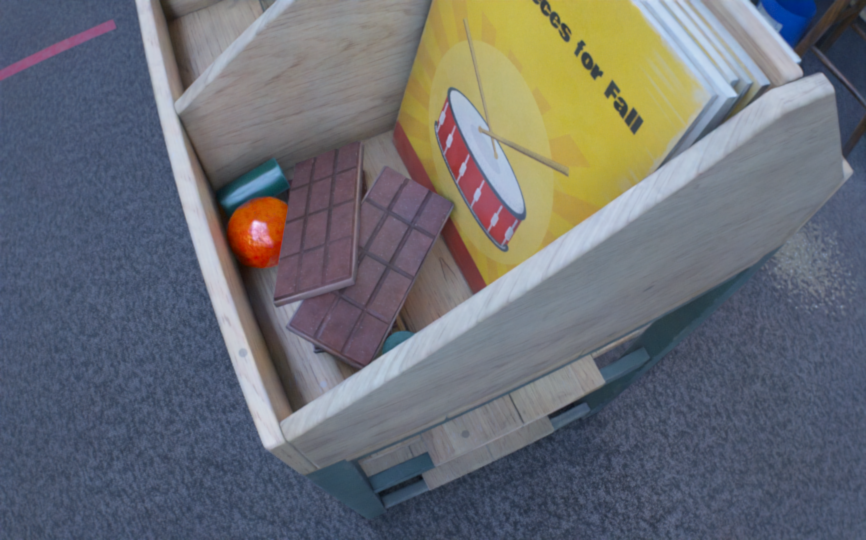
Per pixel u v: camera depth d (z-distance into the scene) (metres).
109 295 1.325
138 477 1.161
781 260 1.449
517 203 0.451
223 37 0.668
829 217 1.514
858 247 1.480
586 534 1.168
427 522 1.168
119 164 1.471
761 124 0.272
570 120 0.375
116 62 1.616
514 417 0.828
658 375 1.315
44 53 1.632
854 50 1.817
